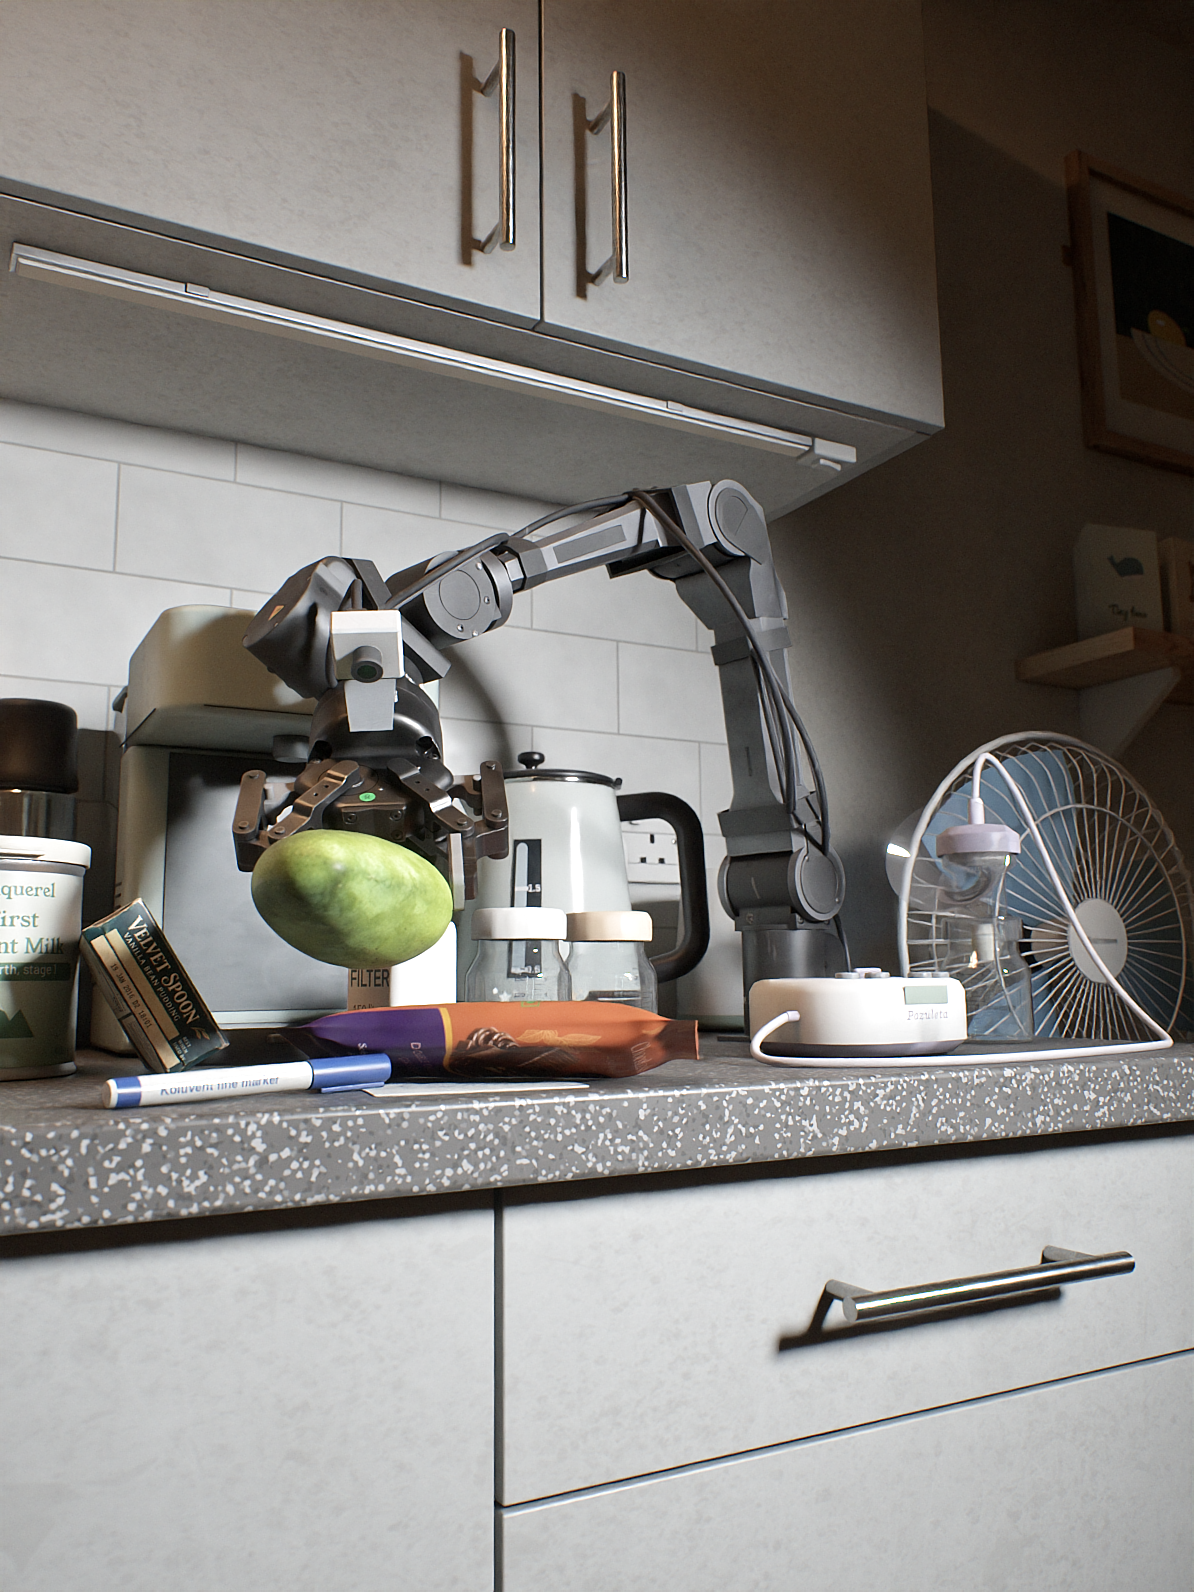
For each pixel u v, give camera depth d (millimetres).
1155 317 1843
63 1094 577
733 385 1055
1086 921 1187
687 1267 617
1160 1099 740
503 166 899
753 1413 624
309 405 1082
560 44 990
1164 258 1873
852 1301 612
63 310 925
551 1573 563
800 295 1077
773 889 971
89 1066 770
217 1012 874
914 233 1155
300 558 1168
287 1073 552
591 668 1304
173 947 864
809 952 967
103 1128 465
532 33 978
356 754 684
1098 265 1795
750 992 804
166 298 888
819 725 1453
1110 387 1772
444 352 983
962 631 1585
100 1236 493
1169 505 1820
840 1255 661
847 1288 641
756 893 984
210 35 849
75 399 1066
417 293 908
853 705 1482
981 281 1689
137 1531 486
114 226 823
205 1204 478
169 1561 490
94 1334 488
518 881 999
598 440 1158
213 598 1124
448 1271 559
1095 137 1851
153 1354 497
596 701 1302
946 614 1575
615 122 953
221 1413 506
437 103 928
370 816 647
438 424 1121
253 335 963
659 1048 603
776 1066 706
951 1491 676
